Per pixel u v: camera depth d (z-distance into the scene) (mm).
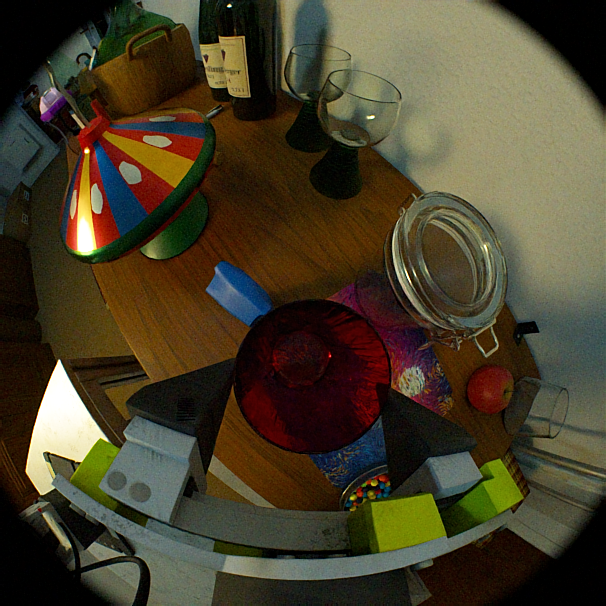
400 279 124
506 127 116
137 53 133
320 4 105
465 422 223
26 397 430
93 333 843
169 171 118
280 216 244
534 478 356
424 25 79
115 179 100
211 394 72
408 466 68
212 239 233
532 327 226
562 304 171
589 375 146
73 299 853
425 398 222
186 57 212
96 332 846
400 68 148
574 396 184
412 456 68
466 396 229
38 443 130
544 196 129
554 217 131
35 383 530
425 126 197
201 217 231
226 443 200
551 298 186
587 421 152
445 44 86
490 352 111
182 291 221
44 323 798
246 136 262
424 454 62
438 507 53
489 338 244
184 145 121
